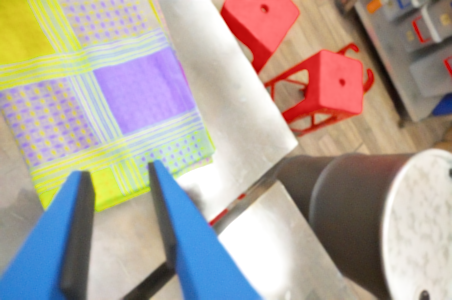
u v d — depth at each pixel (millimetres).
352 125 1399
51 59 164
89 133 169
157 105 190
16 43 155
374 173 488
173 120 195
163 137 189
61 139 162
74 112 166
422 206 472
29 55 158
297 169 794
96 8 176
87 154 172
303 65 837
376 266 418
